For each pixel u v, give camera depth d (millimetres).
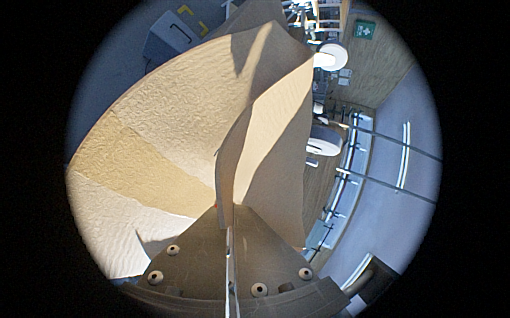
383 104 1600
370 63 1088
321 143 133
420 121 585
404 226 560
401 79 853
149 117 57
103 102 279
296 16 988
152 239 70
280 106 85
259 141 94
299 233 123
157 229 74
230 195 72
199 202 108
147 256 63
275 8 110
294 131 105
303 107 100
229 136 68
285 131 100
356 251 1232
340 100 2531
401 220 645
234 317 292
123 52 258
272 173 115
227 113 102
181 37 316
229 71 92
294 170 122
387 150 1381
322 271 1858
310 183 567
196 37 369
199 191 104
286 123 97
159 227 76
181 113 74
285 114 92
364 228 1367
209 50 72
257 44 104
